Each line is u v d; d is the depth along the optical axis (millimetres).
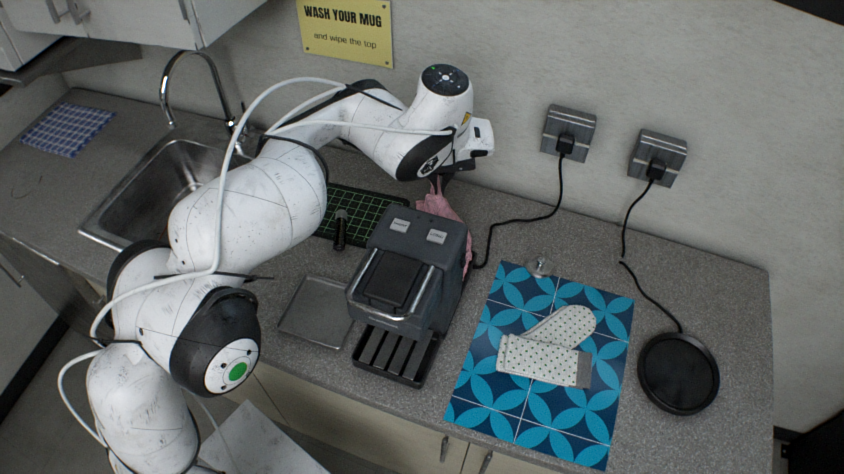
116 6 755
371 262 817
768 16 724
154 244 537
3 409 1693
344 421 1285
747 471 820
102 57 1237
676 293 1085
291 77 1264
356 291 793
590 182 1168
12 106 1468
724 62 825
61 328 1957
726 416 895
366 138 714
